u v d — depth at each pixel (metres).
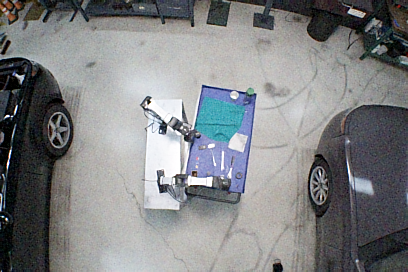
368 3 2.202
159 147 1.876
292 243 2.427
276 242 2.438
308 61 3.018
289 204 2.545
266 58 3.032
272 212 2.529
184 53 3.073
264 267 2.368
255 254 2.412
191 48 3.092
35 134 2.028
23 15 3.477
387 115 1.955
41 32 3.315
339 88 2.907
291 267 2.354
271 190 2.593
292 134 2.755
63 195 2.615
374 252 1.508
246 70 2.987
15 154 1.765
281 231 2.469
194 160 1.838
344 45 3.097
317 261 2.077
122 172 2.681
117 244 2.464
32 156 1.987
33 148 2.006
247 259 2.400
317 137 2.738
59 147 2.484
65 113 2.597
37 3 3.423
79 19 3.333
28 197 1.881
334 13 2.540
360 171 1.744
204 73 2.985
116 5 3.061
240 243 2.450
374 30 2.838
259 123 2.798
